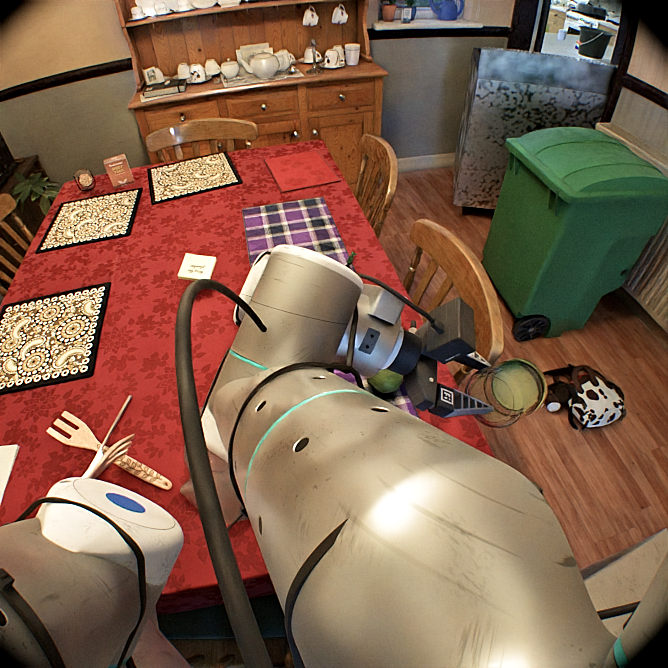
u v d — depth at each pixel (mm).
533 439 1462
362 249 1080
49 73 1968
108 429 735
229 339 878
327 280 349
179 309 152
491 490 116
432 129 2743
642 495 1278
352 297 371
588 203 1226
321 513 126
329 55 1981
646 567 541
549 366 1686
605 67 1642
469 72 2330
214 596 621
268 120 2061
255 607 745
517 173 1524
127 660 227
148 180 1427
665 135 1480
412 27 2131
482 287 820
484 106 1949
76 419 743
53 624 131
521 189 1517
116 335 902
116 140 2351
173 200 1318
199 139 1619
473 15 2204
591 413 1430
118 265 1085
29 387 803
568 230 1320
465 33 2270
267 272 368
